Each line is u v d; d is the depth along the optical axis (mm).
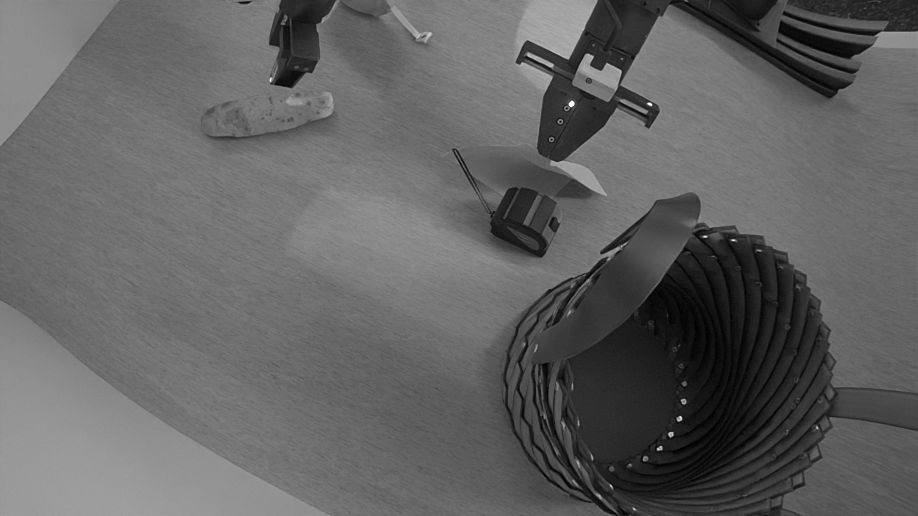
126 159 654
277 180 649
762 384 430
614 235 639
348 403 586
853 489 564
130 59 695
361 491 564
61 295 608
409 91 682
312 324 607
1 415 338
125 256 623
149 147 658
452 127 670
